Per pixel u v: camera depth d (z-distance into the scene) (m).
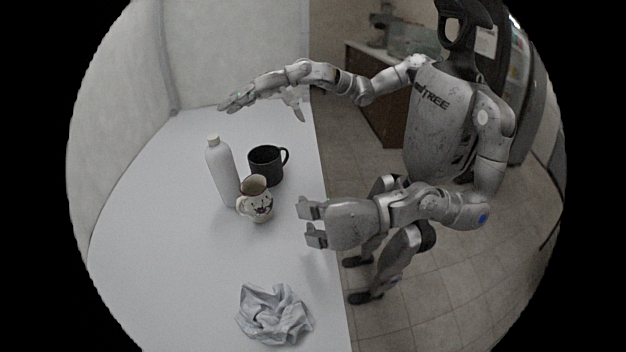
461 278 0.994
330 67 0.419
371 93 0.504
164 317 0.261
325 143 2.153
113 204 0.470
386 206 0.293
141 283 0.304
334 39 3.055
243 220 0.475
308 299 0.336
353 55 2.696
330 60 3.305
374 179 1.735
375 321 0.872
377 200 0.306
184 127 0.862
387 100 1.816
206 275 0.357
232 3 0.715
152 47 0.694
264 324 0.257
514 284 0.818
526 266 0.884
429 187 0.295
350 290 1.025
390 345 0.752
